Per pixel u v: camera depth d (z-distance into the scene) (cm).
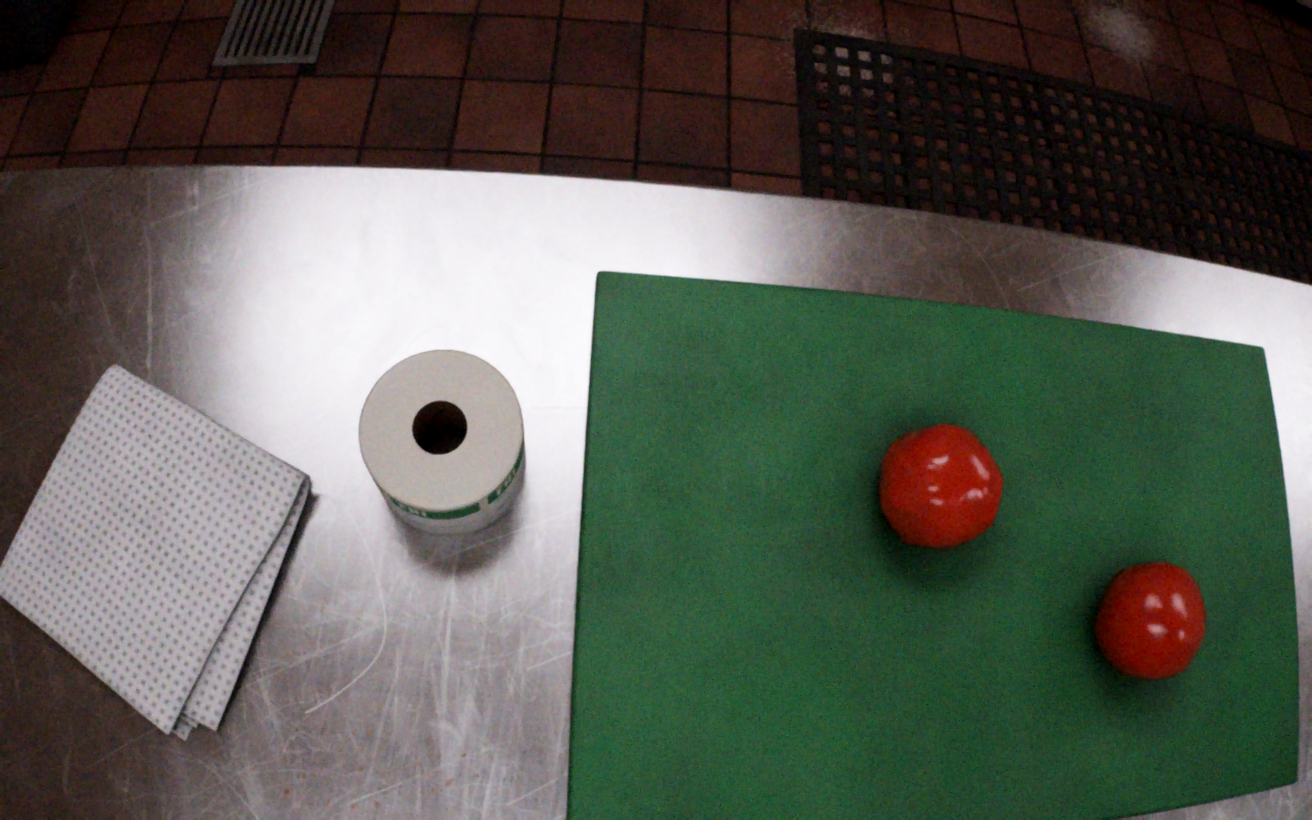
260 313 53.2
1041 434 54.4
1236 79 195.7
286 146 160.6
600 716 46.9
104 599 45.7
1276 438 56.5
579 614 48.5
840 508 51.7
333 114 163.2
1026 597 51.1
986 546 51.8
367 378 52.7
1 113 157.7
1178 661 45.9
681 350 53.7
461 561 50.0
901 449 49.0
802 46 177.9
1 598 45.7
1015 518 52.6
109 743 44.2
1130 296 60.0
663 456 51.6
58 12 160.4
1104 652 48.3
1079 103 182.6
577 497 51.8
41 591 45.1
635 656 48.1
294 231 55.1
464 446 46.6
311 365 52.5
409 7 172.9
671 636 48.6
